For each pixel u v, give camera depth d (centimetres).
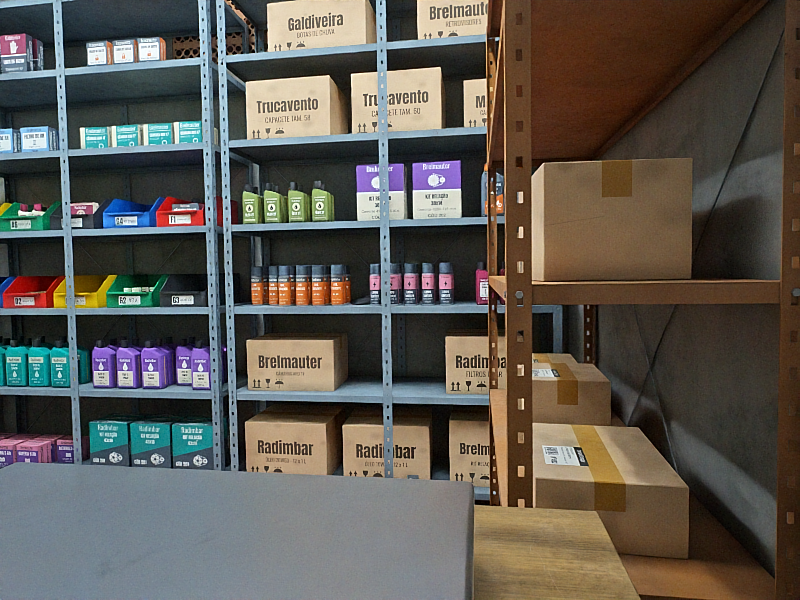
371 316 272.9
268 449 242.9
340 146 246.0
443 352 268.2
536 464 92.5
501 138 166.0
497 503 206.3
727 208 93.3
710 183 100.0
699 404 105.8
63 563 23.7
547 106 134.2
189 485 32.3
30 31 276.2
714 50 94.6
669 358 122.2
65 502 30.2
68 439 269.4
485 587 34.1
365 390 240.0
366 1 227.2
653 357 131.1
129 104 287.1
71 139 293.3
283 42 232.5
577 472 88.5
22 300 255.2
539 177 89.0
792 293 68.9
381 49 220.9
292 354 240.4
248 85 236.4
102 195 292.2
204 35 231.8
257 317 282.2
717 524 93.8
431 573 22.5
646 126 137.1
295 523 27.2
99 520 27.9
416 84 225.0
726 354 94.2
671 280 83.3
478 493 224.0
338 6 227.0
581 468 90.3
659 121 127.4
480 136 231.7
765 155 80.9
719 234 96.5
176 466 248.4
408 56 235.0
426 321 268.7
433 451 271.5
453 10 222.3
